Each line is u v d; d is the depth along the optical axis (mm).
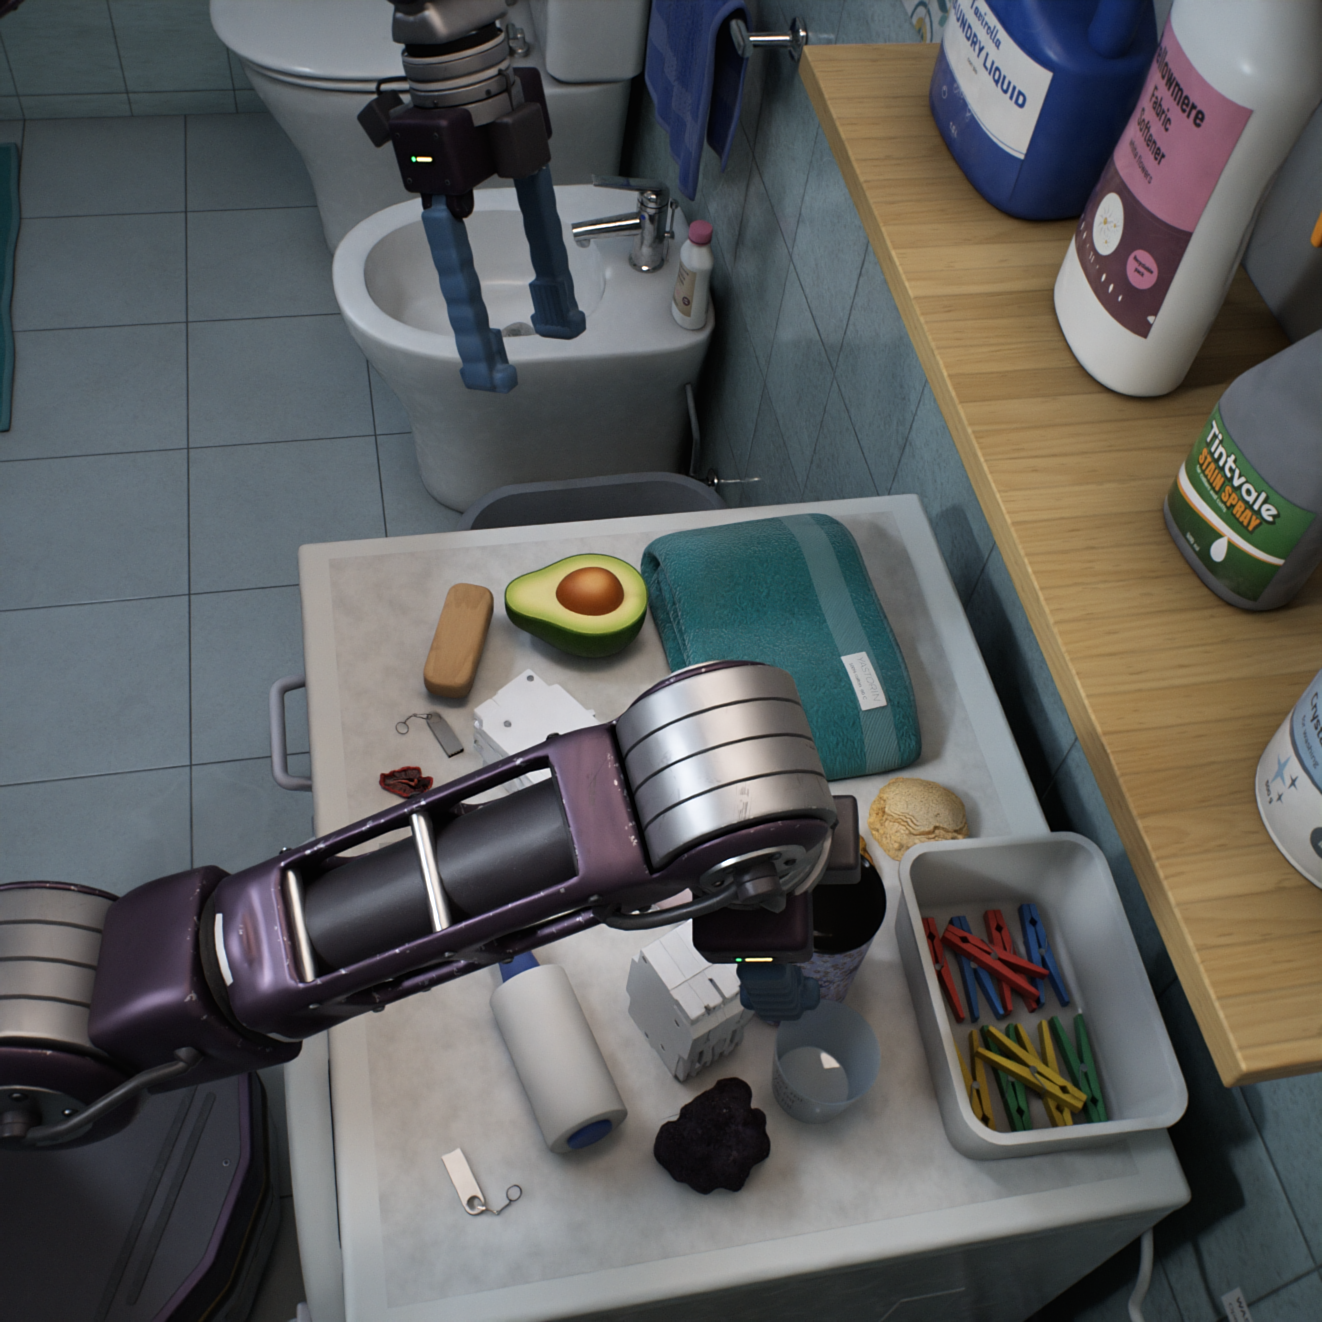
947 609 1167
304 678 1187
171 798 1960
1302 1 627
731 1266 857
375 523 2274
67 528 2213
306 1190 1081
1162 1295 1081
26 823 1918
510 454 2169
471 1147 884
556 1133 853
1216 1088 980
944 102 891
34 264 2548
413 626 1109
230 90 2814
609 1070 919
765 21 1731
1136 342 752
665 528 1190
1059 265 844
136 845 1914
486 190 2145
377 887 539
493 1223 859
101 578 2163
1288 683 677
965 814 1036
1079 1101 912
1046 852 970
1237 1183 966
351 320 1960
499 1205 865
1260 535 662
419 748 1046
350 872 551
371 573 1135
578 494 2000
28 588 2141
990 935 988
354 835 541
